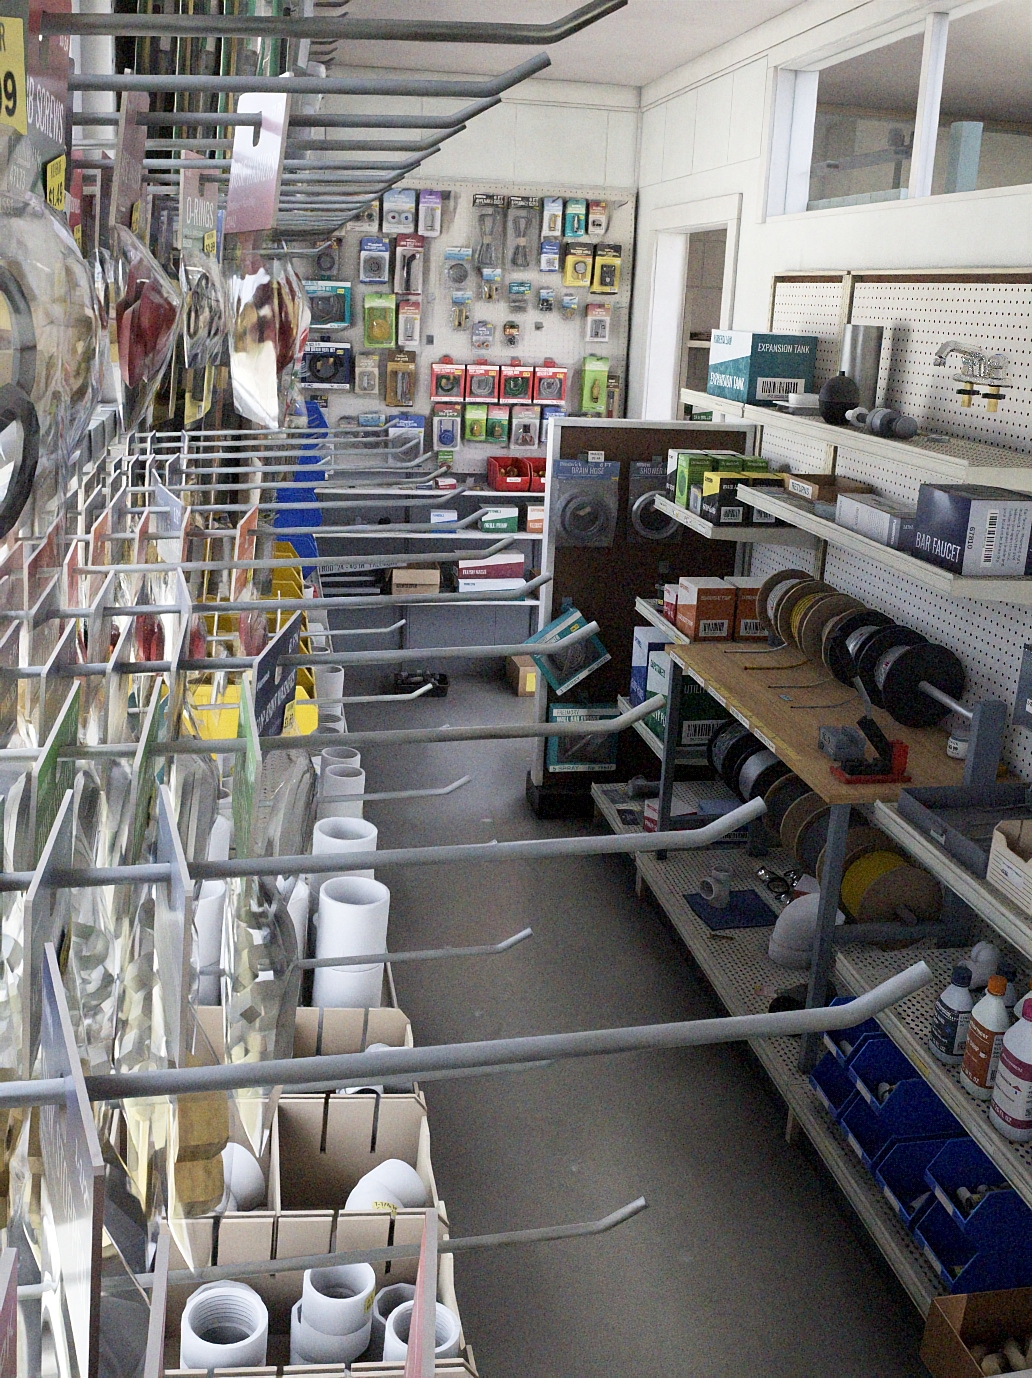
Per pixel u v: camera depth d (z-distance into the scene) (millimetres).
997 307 2802
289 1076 227
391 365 5620
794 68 4053
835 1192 2608
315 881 1450
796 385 3637
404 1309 903
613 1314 2303
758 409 3466
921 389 3146
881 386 3355
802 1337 2262
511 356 5736
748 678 3397
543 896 3938
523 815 4547
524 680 5865
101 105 1206
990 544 2525
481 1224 2521
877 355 3246
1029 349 2685
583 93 5489
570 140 5551
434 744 5221
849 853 2990
